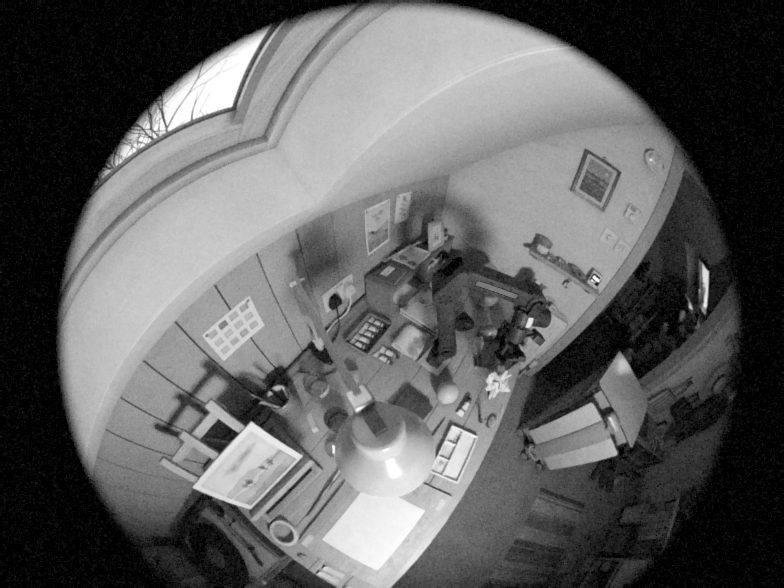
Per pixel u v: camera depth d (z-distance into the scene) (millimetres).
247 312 453
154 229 147
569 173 582
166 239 170
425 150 372
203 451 289
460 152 508
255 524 396
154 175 88
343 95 155
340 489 524
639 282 2055
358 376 733
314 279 623
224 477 327
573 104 137
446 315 557
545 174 669
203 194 202
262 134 218
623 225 548
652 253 1562
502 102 172
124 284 119
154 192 112
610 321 2320
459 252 462
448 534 963
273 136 234
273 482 452
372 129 195
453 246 1322
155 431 250
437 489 553
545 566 663
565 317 1113
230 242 256
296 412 619
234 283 381
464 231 1197
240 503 361
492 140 447
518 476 1199
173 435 312
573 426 802
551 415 1046
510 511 1039
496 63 59
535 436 1092
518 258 1110
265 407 650
